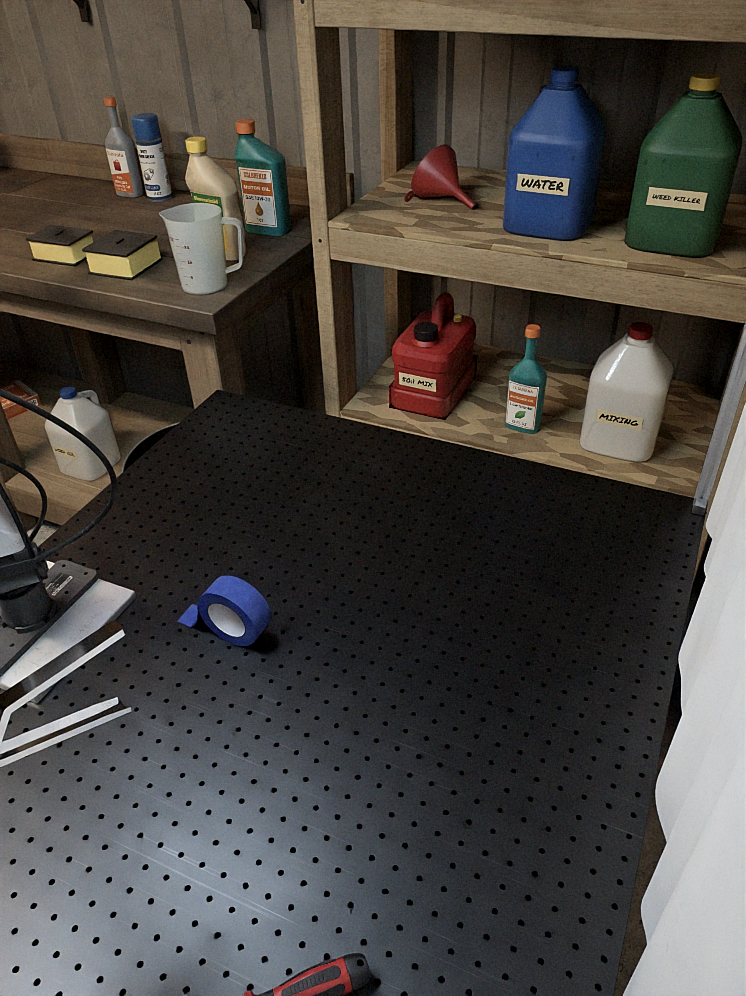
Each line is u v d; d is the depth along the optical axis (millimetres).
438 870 774
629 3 1094
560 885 767
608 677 950
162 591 1089
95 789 857
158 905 757
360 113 1799
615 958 707
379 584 1086
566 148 1287
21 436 2487
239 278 1623
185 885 771
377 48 1699
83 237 1708
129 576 1115
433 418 1732
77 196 2079
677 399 1761
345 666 976
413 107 1740
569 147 1284
